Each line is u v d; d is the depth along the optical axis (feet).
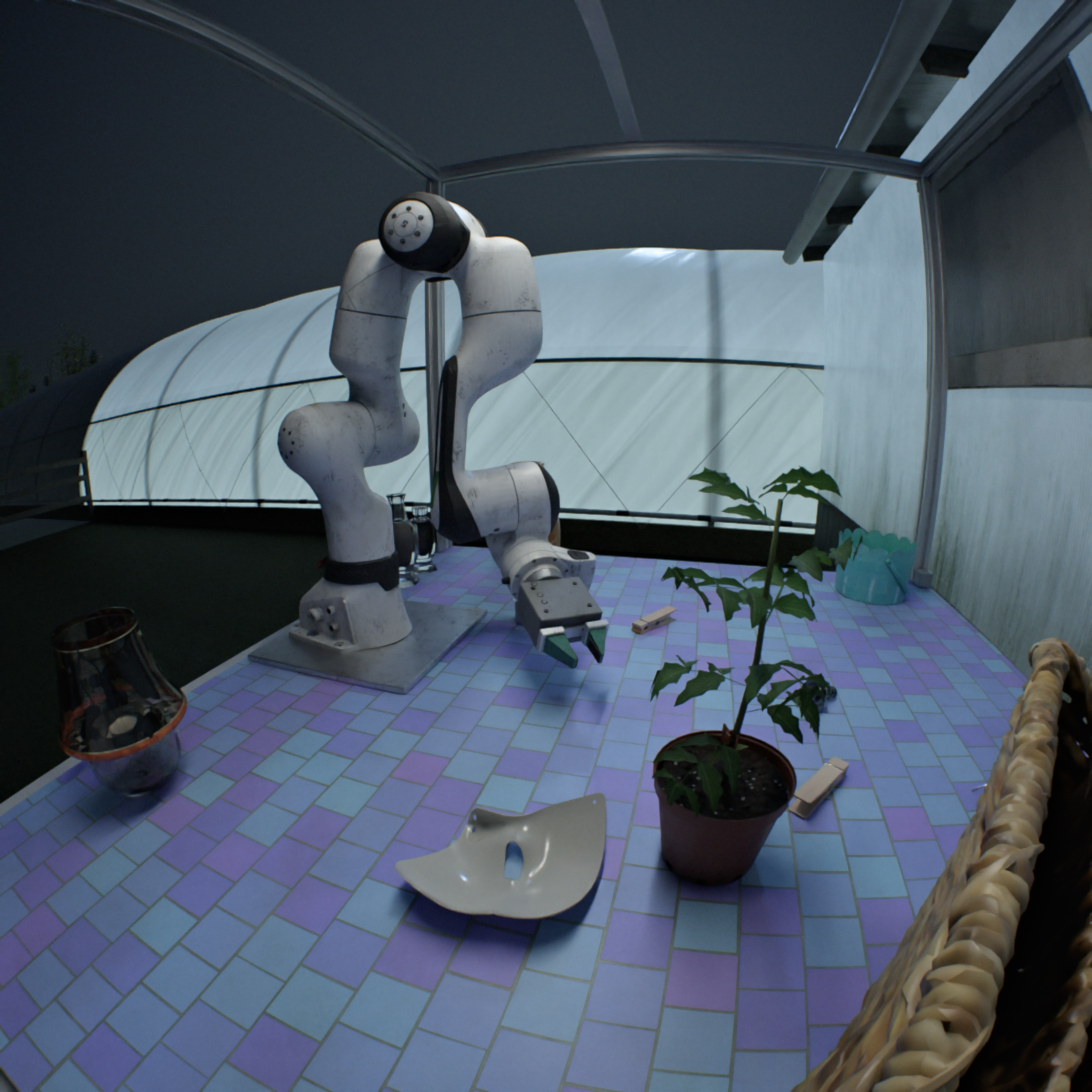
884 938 0.985
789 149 3.023
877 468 6.300
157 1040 0.651
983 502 3.454
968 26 1.669
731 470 12.401
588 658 2.673
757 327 12.570
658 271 14.603
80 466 20.455
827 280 8.497
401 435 2.657
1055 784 0.752
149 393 19.161
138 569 12.408
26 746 4.596
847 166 2.974
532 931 1.155
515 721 2.127
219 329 20.394
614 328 13.555
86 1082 0.434
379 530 2.631
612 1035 0.857
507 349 2.138
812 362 11.961
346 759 1.840
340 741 1.948
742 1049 0.780
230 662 2.563
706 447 12.516
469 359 2.145
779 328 12.400
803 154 2.989
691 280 14.020
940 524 4.316
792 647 2.709
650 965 1.039
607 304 13.974
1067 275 1.852
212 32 1.335
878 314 5.887
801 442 11.859
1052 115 1.346
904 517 5.298
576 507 13.686
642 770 1.803
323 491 2.444
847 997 0.848
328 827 1.486
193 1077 0.596
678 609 3.293
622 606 3.360
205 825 1.405
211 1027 0.744
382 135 2.909
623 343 13.336
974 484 3.612
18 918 0.784
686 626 3.035
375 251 2.079
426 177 3.719
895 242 4.879
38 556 14.079
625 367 13.220
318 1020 0.842
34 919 0.814
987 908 0.291
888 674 2.339
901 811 1.433
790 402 11.956
